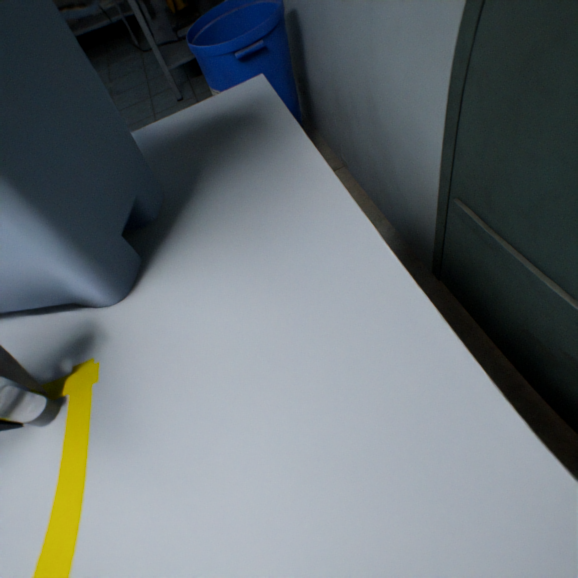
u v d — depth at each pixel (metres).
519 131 0.599
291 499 0.243
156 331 0.364
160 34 2.690
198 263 0.406
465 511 0.216
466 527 0.212
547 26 0.526
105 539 0.263
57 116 0.337
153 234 0.461
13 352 0.402
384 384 0.270
